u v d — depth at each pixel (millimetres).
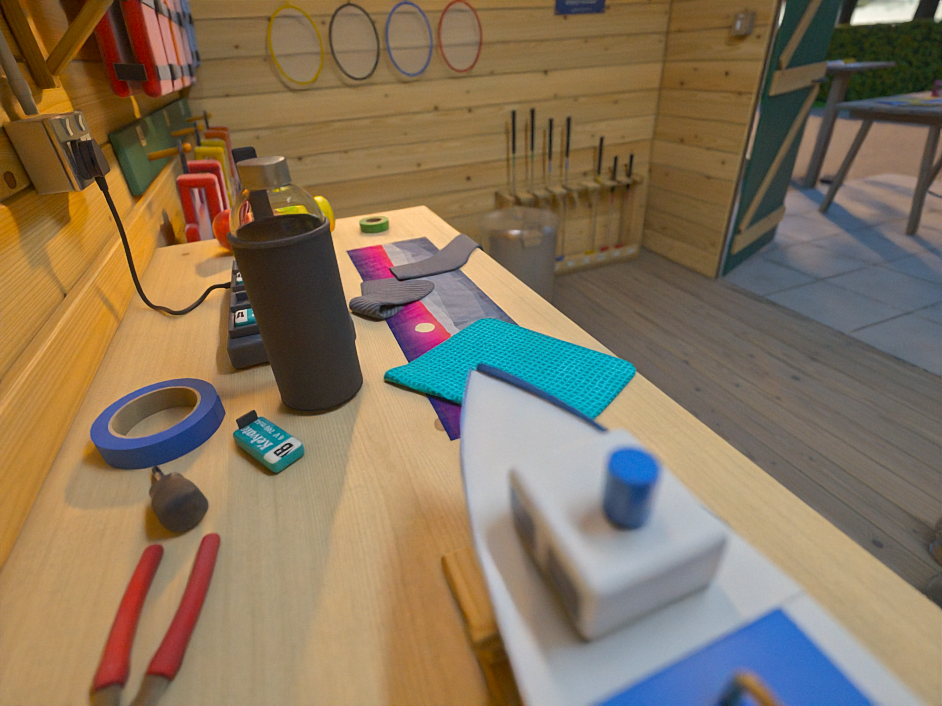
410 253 895
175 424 464
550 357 567
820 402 1849
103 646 313
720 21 2395
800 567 333
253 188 407
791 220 3630
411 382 528
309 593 336
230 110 2126
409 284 754
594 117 2781
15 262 524
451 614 318
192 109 2075
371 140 2397
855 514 1416
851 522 1393
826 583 322
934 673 274
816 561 336
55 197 658
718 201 2658
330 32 2083
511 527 246
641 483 185
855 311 2421
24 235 556
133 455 441
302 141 2287
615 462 194
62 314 560
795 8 2200
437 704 275
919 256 2944
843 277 2758
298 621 320
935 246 3063
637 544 194
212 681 291
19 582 356
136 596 328
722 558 205
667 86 2795
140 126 1139
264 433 457
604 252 3024
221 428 494
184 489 380
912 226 3216
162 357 623
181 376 582
